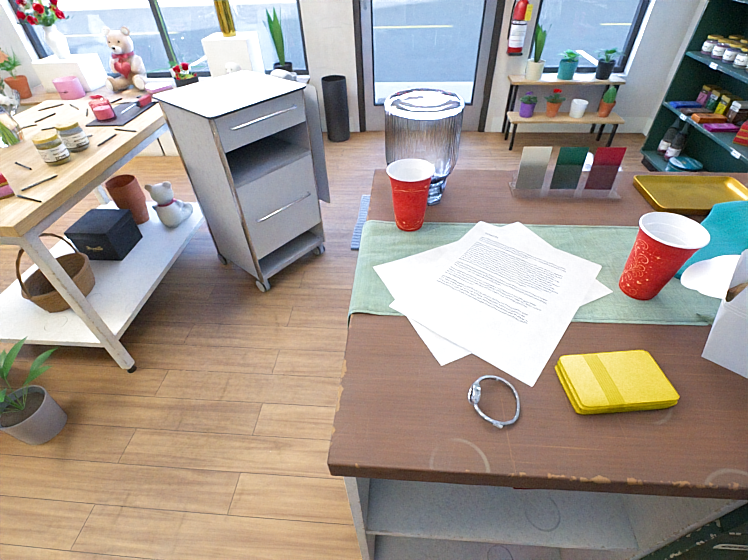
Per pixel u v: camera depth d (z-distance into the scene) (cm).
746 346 42.4
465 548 101.2
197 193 177.4
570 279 58.1
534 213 72.1
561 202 74.7
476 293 56.4
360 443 40.6
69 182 122.0
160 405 147.0
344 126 320.3
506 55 294.3
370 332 51.8
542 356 48.1
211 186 162.7
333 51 301.1
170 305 187.1
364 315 54.2
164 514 118.8
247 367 158.9
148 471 128.7
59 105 181.0
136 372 158.6
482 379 44.7
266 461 130.2
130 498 122.5
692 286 45.4
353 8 279.5
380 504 73.6
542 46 276.1
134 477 127.3
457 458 39.2
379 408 43.5
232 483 125.2
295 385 152.0
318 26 290.2
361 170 287.3
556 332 50.7
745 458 38.2
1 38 310.5
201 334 172.9
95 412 145.4
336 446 40.4
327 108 310.4
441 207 74.6
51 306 153.1
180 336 172.3
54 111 175.6
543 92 310.2
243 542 112.8
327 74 312.9
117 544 113.1
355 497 56.9
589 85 304.1
